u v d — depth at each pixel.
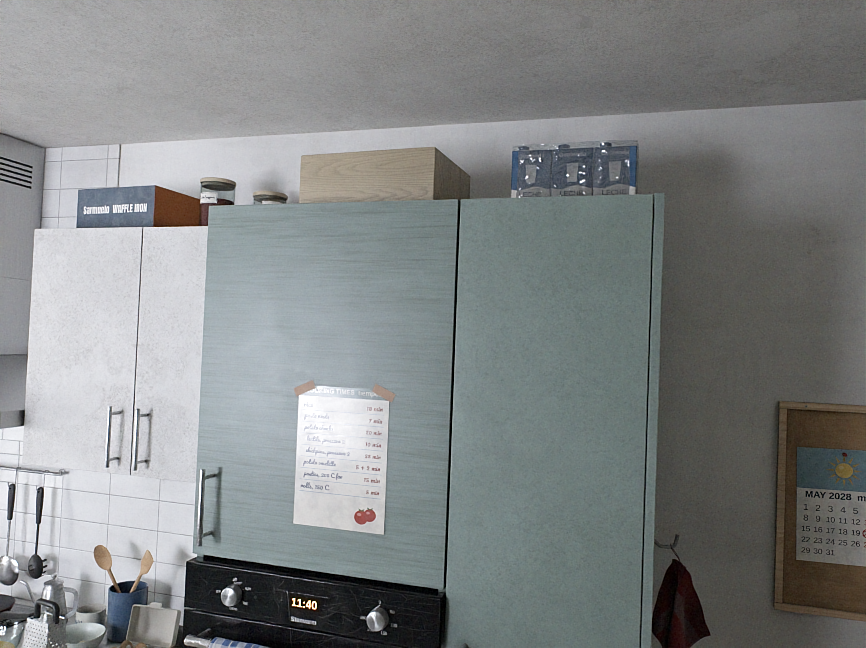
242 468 1.530
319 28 1.438
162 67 1.680
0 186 2.292
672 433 1.819
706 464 1.792
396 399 1.430
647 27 1.378
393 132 2.081
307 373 1.492
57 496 2.387
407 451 1.419
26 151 2.383
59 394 1.997
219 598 1.510
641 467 1.284
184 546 2.231
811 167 1.745
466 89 1.747
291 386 1.502
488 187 1.989
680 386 1.817
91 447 1.957
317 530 1.471
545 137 1.946
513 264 1.369
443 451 1.396
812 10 1.286
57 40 1.547
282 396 1.507
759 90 1.680
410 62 1.593
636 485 1.285
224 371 1.552
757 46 1.443
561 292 1.339
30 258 2.411
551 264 1.347
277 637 1.466
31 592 2.223
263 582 1.481
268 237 1.532
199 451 1.563
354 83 1.735
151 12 1.395
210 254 1.574
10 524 2.367
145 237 1.930
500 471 1.361
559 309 1.339
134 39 1.526
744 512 1.761
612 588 1.291
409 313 1.429
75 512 2.362
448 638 1.379
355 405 1.455
